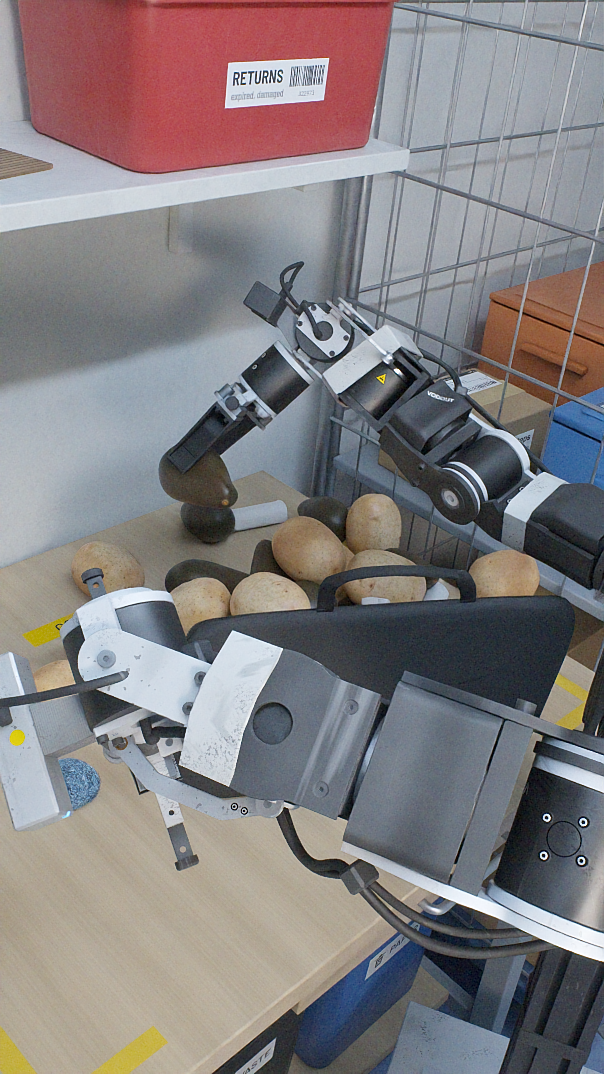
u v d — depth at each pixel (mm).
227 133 1003
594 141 1782
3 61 1065
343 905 959
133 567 1271
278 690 450
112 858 979
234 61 968
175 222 1292
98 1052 821
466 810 428
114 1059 817
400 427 990
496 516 961
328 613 894
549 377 1684
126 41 907
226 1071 1205
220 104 981
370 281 1625
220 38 945
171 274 1342
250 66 982
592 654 1996
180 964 893
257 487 1581
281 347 1046
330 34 1030
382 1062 1740
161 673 461
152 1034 838
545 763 442
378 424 1011
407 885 985
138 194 937
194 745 450
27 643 1228
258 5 955
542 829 430
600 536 889
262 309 1005
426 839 429
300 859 502
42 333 1245
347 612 898
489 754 431
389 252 1625
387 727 442
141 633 480
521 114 1702
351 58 1064
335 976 1030
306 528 1226
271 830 1025
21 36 1067
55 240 1201
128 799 1042
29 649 1219
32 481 1335
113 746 503
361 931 938
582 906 417
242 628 878
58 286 1232
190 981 880
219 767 445
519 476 998
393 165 1155
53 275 1220
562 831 425
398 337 1018
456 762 433
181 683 458
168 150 966
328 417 1596
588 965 876
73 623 486
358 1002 1425
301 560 1208
